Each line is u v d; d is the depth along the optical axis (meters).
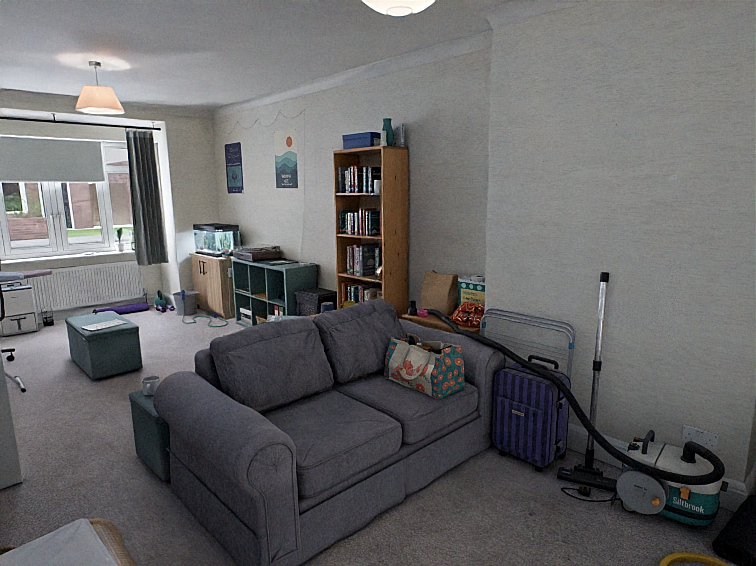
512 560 1.972
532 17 2.641
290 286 4.721
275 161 5.244
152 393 2.646
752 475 2.304
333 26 3.011
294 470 1.856
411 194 3.886
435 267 3.809
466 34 3.197
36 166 5.474
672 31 2.183
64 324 5.600
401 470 2.303
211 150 6.217
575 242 2.639
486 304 3.119
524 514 2.249
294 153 4.969
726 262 2.155
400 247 3.897
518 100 2.766
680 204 2.253
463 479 2.525
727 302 2.173
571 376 2.763
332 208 4.644
